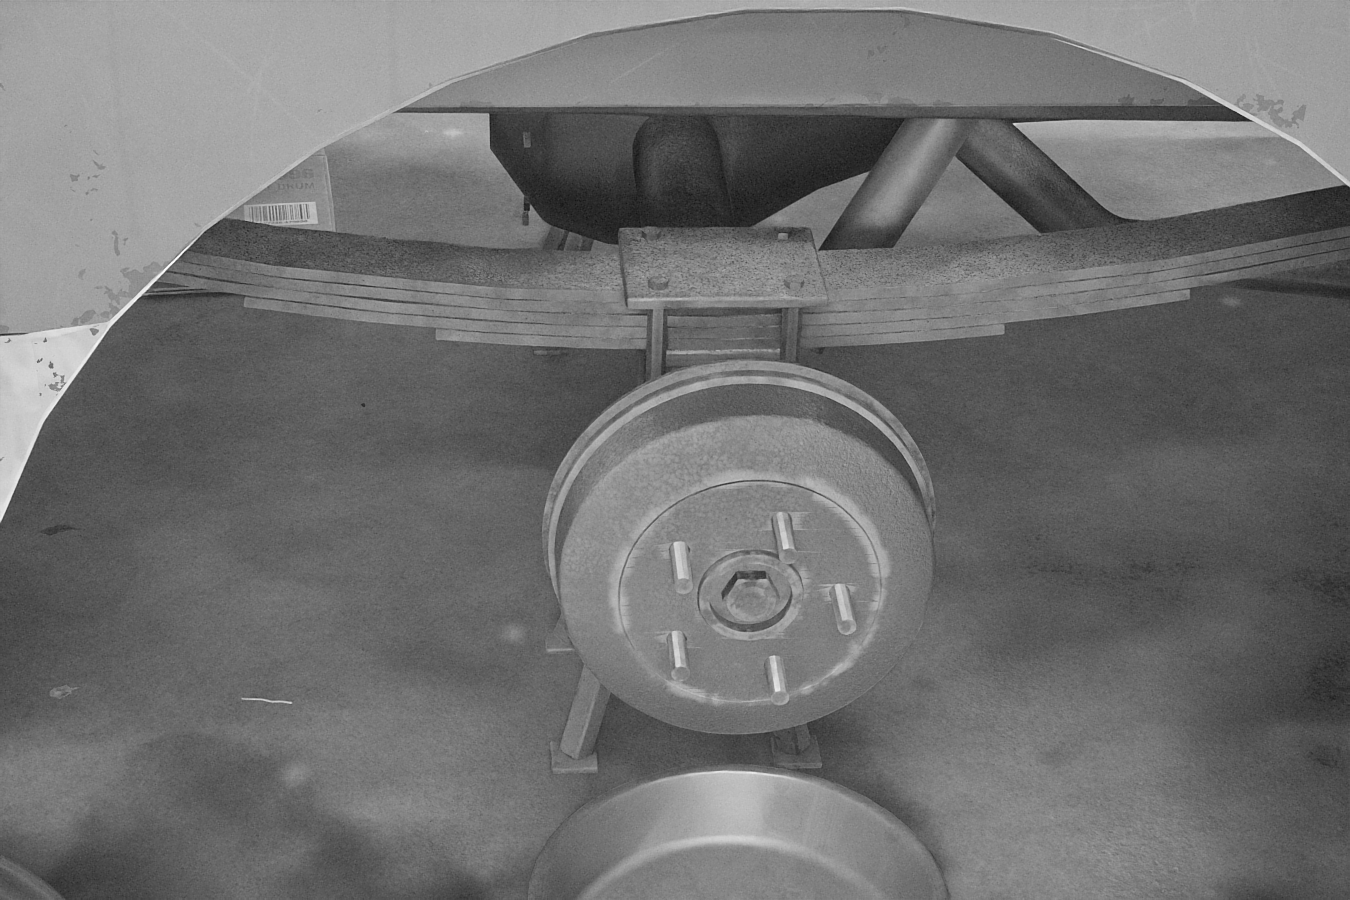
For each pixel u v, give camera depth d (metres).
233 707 2.147
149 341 2.696
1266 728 2.166
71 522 2.387
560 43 1.189
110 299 1.244
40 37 1.169
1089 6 1.200
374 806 2.040
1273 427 2.611
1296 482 2.518
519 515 2.422
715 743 2.125
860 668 1.608
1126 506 2.469
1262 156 3.201
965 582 2.346
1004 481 2.502
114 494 2.432
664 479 1.528
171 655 2.209
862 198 1.875
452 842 2.004
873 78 1.353
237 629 2.246
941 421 2.601
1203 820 2.056
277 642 2.231
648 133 2.098
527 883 1.965
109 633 2.235
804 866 1.986
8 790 2.043
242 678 2.183
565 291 1.701
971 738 2.141
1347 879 1.999
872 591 1.573
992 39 1.346
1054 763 2.115
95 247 1.228
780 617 1.575
